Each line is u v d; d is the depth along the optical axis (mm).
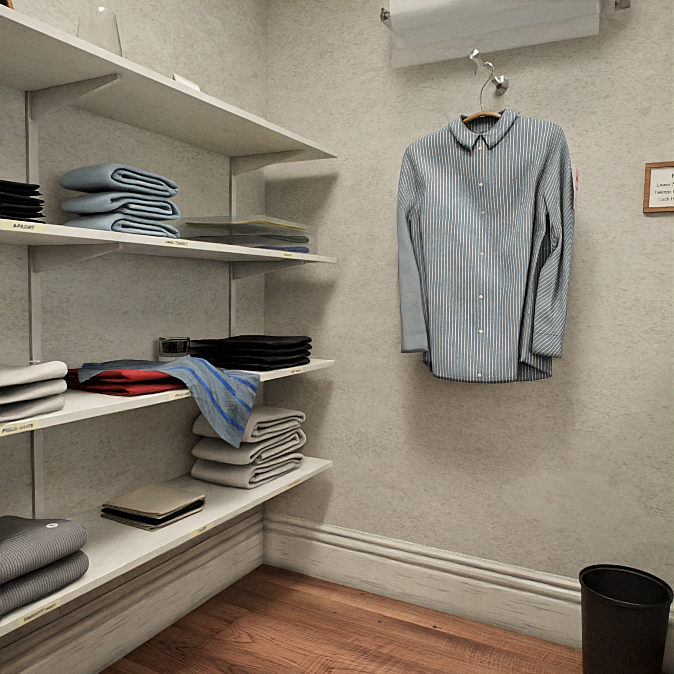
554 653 1782
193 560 1984
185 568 1946
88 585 1225
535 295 1666
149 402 1347
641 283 1694
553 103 1775
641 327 1700
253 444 1840
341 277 2130
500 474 1907
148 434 1800
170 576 1887
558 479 1826
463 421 1953
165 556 1889
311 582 2187
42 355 1479
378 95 2029
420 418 2021
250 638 1831
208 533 2067
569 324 1788
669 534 1695
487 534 1936
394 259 2034
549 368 1671
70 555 1226
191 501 1592
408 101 1981
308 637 1842
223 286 2072
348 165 2094
